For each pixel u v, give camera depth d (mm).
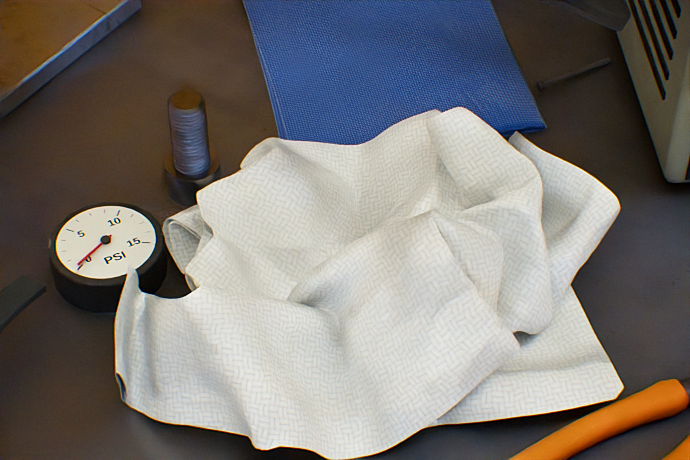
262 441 748
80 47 974
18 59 955
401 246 758
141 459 778
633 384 807
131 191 901
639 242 873
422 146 858
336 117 937
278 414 751
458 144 820
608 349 823
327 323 797
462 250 760
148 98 954
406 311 759
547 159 844
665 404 782
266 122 939
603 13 751
